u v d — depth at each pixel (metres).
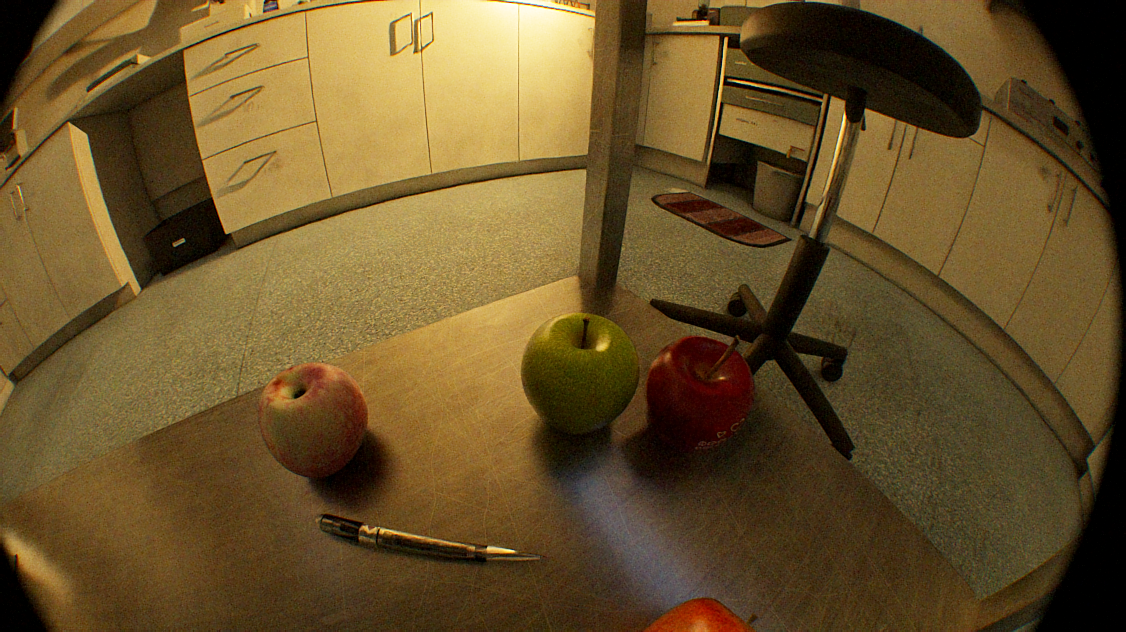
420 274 0.802
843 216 1.003
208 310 0.679
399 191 1.355
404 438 0.223
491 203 1.244
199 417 0.207
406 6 0.836
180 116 0.794
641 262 0.868
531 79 1.295
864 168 0.839
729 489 0.189
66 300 0.429
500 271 0.812
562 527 0.177
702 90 1.333
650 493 0.193
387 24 0.849
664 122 1.624
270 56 0.680
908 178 0.682
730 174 1.848
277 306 0.692
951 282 0.628
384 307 0.689
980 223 0.448
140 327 0.603
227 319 0.646
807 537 0.151
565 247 0.927
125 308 0.695
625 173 0.311
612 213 0.333
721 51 1.154
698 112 1.417
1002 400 0.357
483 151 1.400
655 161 1.869
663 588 0.143
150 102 0.623
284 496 0.172
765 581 0.135
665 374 0.191
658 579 0.148
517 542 0.169
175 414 0.398
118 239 0.634
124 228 0.675
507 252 0.897
